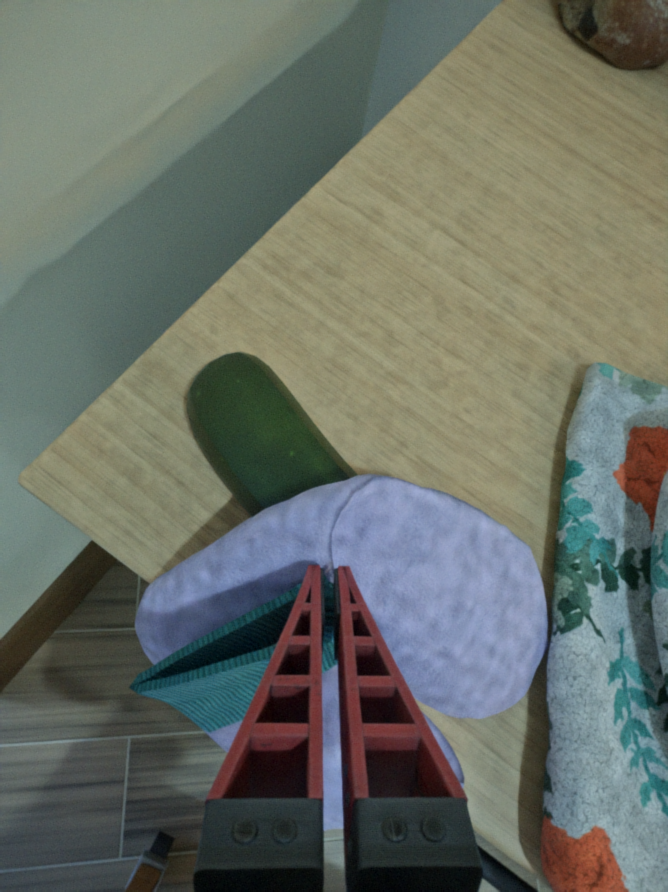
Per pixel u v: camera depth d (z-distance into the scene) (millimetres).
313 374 278
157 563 237
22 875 756
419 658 211
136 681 198
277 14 456
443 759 116
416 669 215
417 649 209
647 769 227
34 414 503
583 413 278
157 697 200
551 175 346
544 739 237
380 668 145
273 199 640
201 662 201
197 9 384
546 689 244
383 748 123
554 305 313
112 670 852
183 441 257
